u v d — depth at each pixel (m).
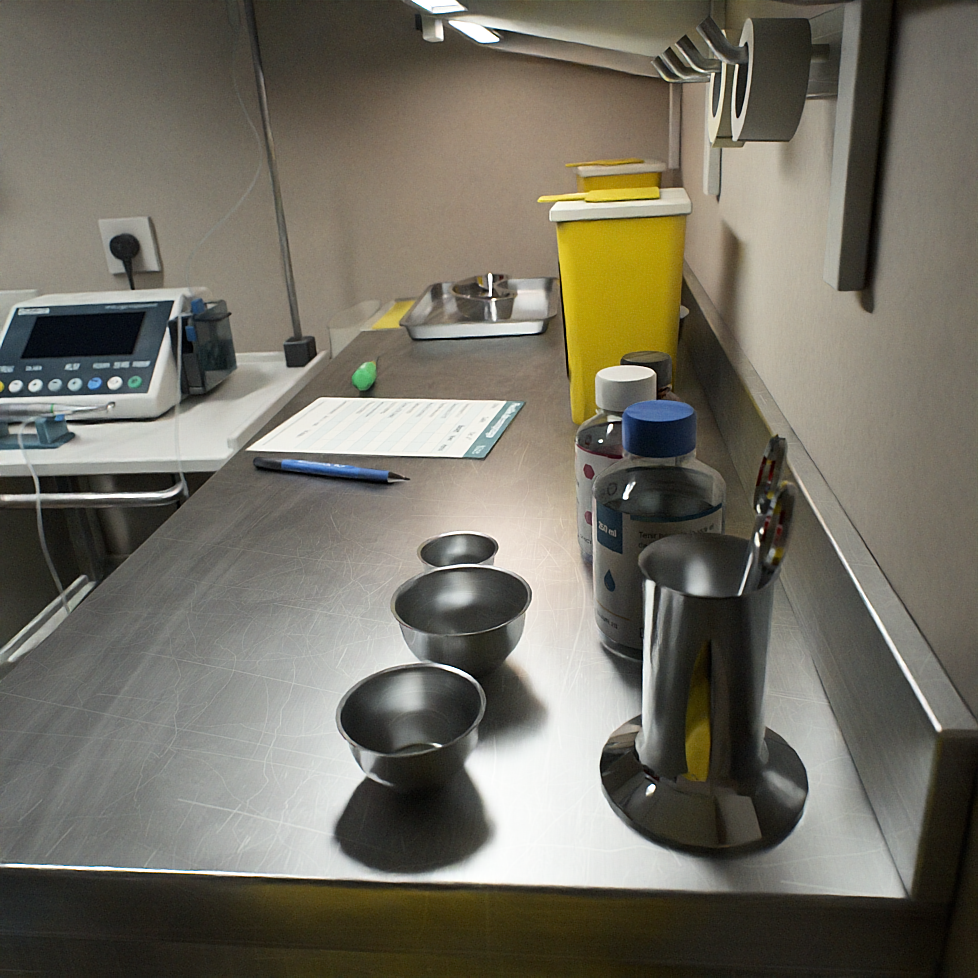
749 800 0.326
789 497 0.270
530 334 1.078
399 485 0.659
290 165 1.310
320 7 1.223
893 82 0.338
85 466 1.007
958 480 0.284
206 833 0.343
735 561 0.336
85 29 1.267
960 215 0.279
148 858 0.333
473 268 1.341
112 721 0.413
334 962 0.336
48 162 1.347
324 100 1.270
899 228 0.334
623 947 0.314
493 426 0.764
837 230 0.371
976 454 0.270
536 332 1.074
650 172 1.098
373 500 0.636
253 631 0.480
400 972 0.334
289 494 0.657
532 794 0.351
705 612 0.300
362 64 1.246
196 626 0.489
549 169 1.274
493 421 0.777
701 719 0.317
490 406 0.818
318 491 0.659
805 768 0.348
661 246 0.673
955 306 0.284
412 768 0.335
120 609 0.512
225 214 1.349
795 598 0.454
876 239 0.361
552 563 0.529
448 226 1.320
